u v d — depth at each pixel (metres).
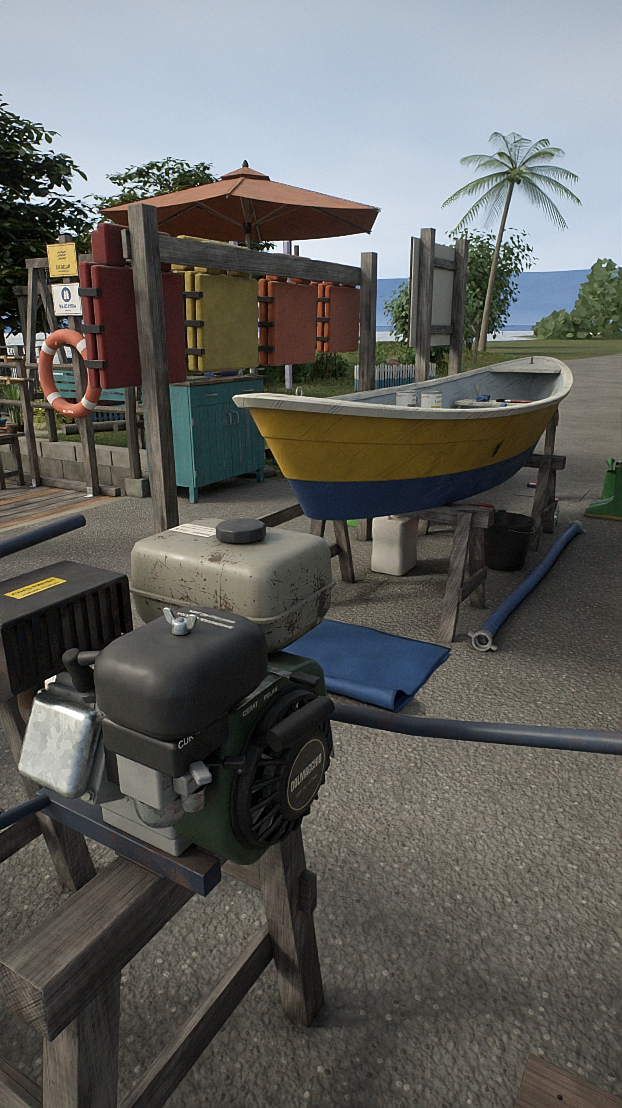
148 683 0.551
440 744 2.094
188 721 0.560
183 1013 1.271
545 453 4.978
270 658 0.775
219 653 0.589
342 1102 1.123
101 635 0.740
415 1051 1.202
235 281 2.881
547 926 1.453
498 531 3.516
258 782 0.678
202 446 4.987
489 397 4.193
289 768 0.699
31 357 7.216
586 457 6.804
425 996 1.301
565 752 2.052
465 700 2.343
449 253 4.422
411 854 1.655
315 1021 1.255
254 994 1.307
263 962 1.170
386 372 13.902
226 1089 1.143
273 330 3.185
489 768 1.978
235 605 0.742
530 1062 0.746
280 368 16.956
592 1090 0.718
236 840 0.694
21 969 0.667
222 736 0.621
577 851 1.662
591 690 2.404
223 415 5.139
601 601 3.192
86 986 0.698
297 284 3.286
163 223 5.836
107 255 2.302
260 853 0.742
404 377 14.302
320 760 0.758
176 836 0.753
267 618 0.733
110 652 0.584
